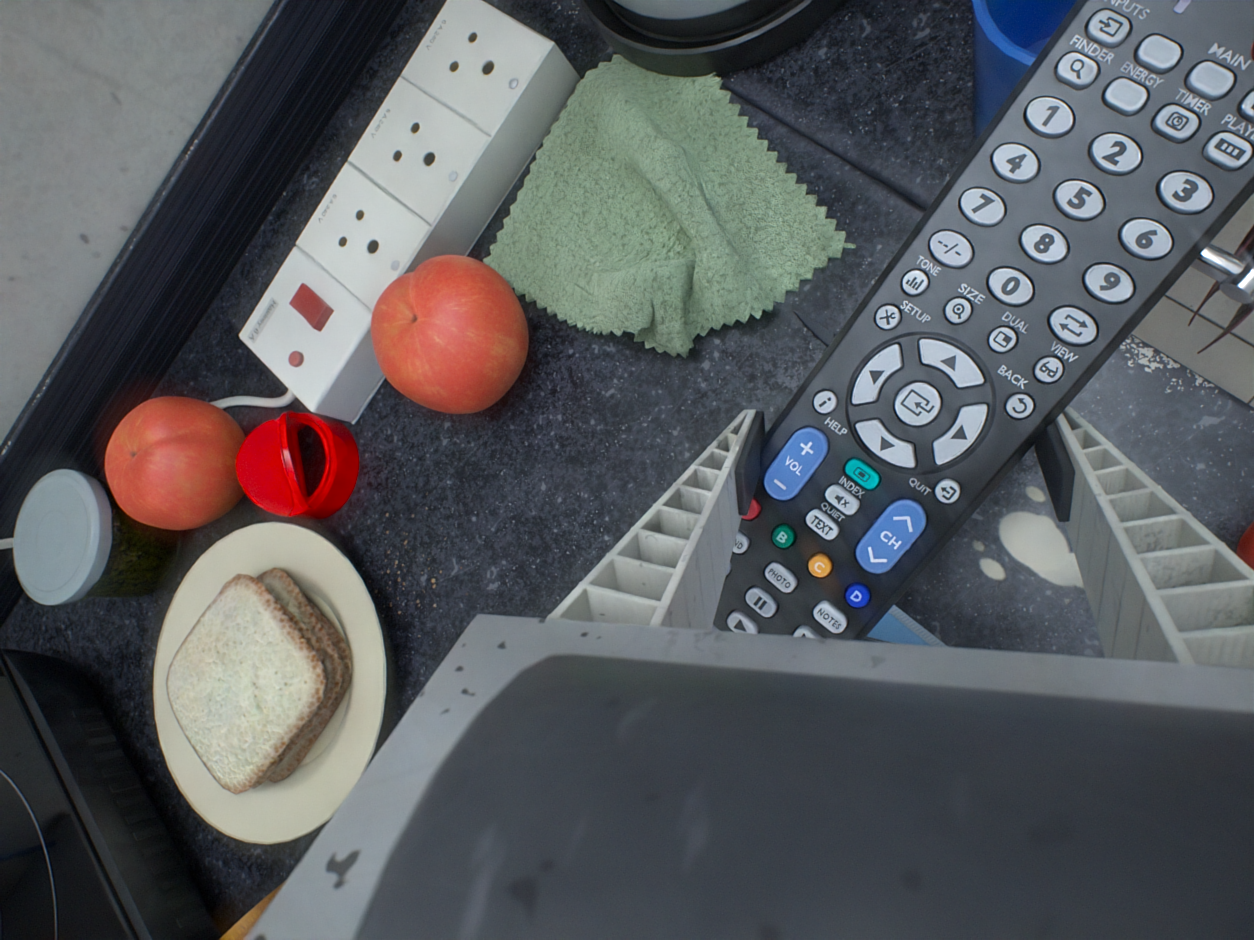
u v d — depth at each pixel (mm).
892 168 386
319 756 473
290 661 442
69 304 510
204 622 469
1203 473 321
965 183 165
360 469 496
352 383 479
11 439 530
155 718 512
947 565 355
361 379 482
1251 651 99
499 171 460
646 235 433
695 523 148
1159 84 149
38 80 423
